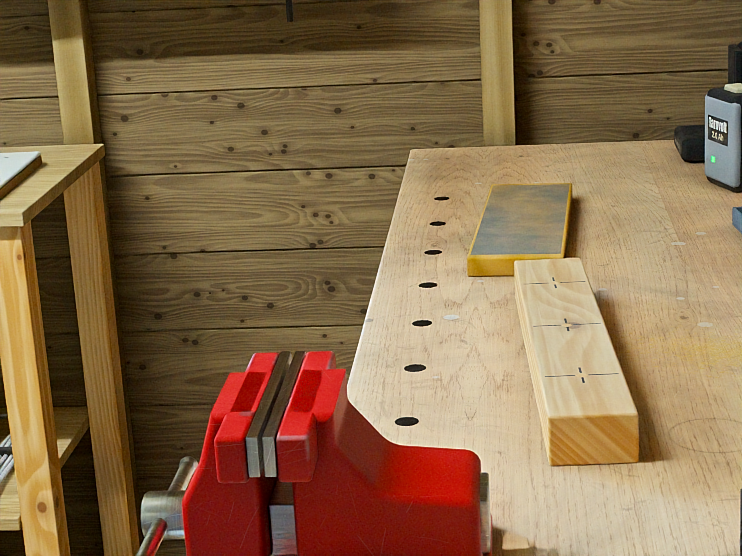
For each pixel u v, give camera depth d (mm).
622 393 1125
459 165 2056
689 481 1065
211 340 2352
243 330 2343
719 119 1832
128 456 2356
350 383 1286
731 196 1818
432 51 2200
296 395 910
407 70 2210
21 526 1988
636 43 2174
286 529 920
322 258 2301
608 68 2187
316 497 893
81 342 2273
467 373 1293
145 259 2323
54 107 2268
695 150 1984
